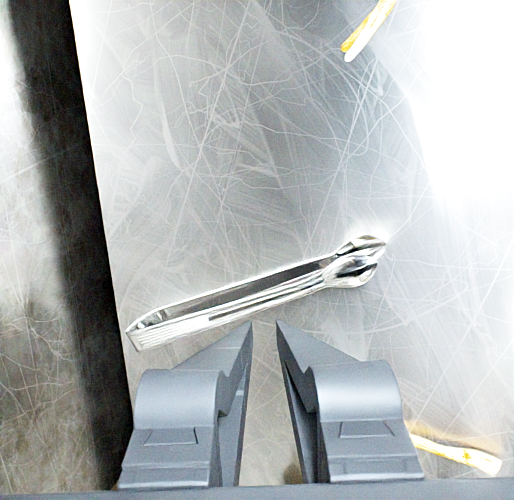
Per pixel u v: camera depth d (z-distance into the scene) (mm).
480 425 235
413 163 202
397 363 239
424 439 246
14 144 243
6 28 230
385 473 109
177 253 264
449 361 229
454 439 243
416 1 181
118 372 345
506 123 184
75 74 273
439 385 235
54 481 300
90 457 329
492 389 226
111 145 254
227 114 224
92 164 294
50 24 253
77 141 281
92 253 304
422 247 214
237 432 164
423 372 236
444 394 236
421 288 221
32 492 285
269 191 231
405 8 183
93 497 108
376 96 198
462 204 201
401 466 111
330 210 223
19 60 239
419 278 219
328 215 224
